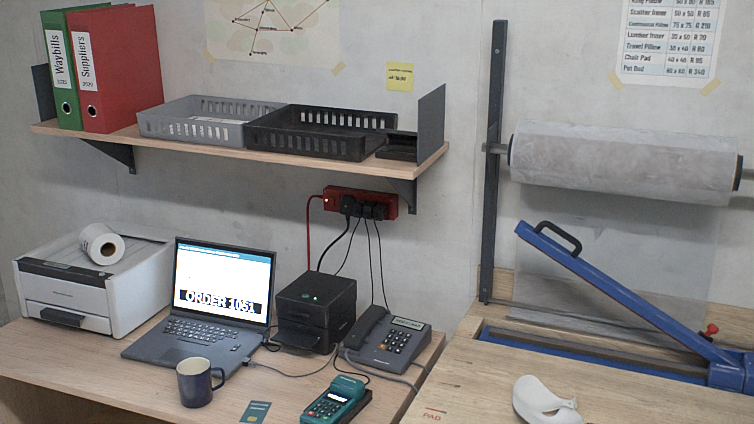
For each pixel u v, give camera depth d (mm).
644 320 1871
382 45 1929
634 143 1603
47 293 2114
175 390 1852
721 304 1796
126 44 2055
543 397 1587
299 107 2068
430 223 2051
